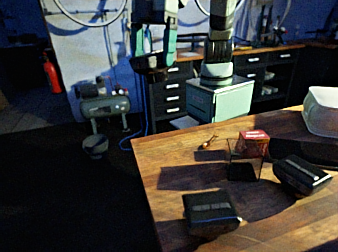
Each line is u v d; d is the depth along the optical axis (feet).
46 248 4.131
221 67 2.883
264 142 1.874
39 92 13.443
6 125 9.275
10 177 6.102
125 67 8.708
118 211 4.831
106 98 7.721
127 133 8.069
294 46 7.855
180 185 1.687
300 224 1.332
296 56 8.223
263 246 1.220
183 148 2.152
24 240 4.307
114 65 8.513
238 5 7.039
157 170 1.865
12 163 6.711
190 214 1.182
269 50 7.596
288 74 8.868
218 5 2.336
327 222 1.335
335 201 1.476
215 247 1.228
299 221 1.351
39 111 10.548
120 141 7.498
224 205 1.217
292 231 1.293
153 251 3.970
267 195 1.553
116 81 8.140
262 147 1.899
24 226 4.604
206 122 3.135
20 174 6.200
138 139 2.355
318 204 1.460
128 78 8.984
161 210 1.480
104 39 7.915
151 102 7.195
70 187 5.607
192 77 7.245
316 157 1.869
